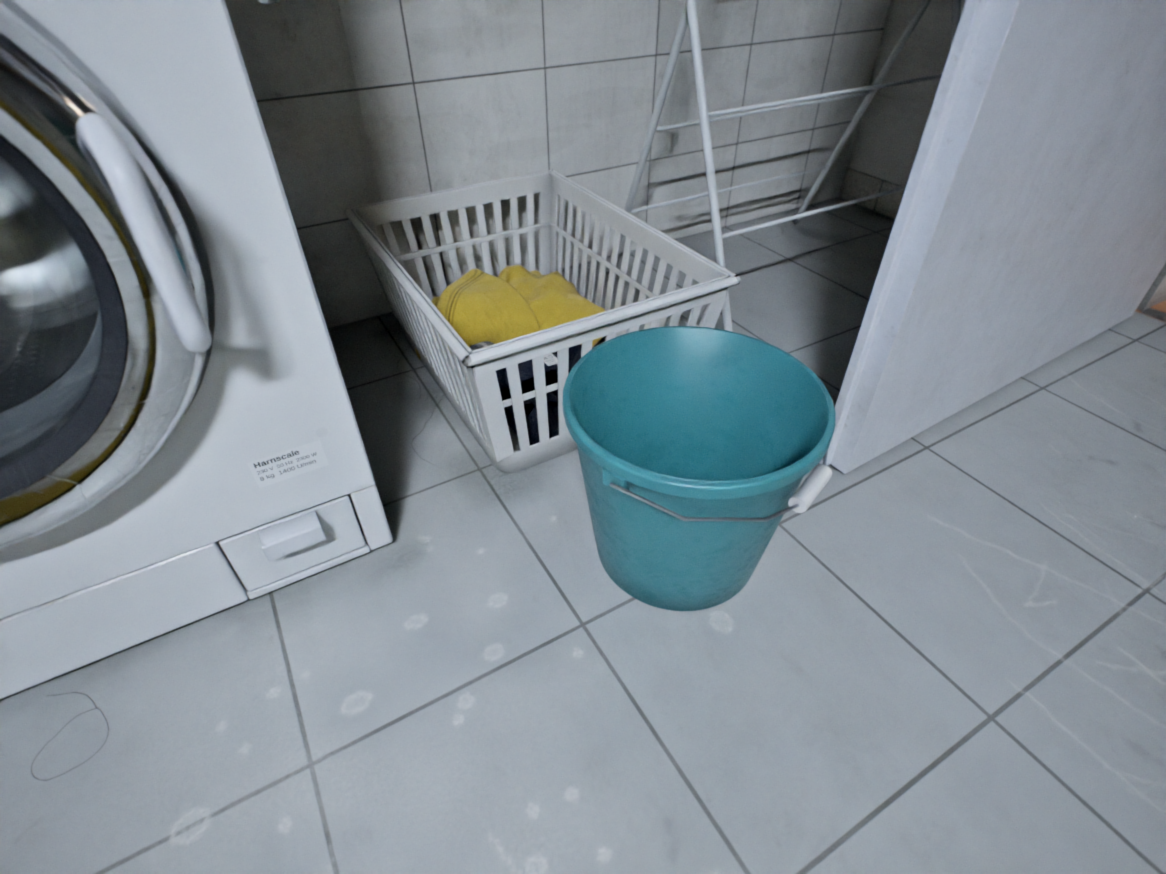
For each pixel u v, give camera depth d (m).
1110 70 0.664
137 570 0.623
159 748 0.603
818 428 0.628
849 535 0.804
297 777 0.582
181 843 0.542
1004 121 0.609
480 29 1.052
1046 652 0.676
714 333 0.732
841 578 0.752
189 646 0.687
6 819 0.557
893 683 0.650
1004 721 0.619
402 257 1.118
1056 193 0.754
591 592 0.739
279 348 0.567
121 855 0.535
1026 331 0.954
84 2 0.384
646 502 0.559
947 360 0.853
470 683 0.653
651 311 0.807
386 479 0.888
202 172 0.463
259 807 0.563
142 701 0.640
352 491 0.700
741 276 1.375
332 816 0.557
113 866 0.529
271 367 0.573
